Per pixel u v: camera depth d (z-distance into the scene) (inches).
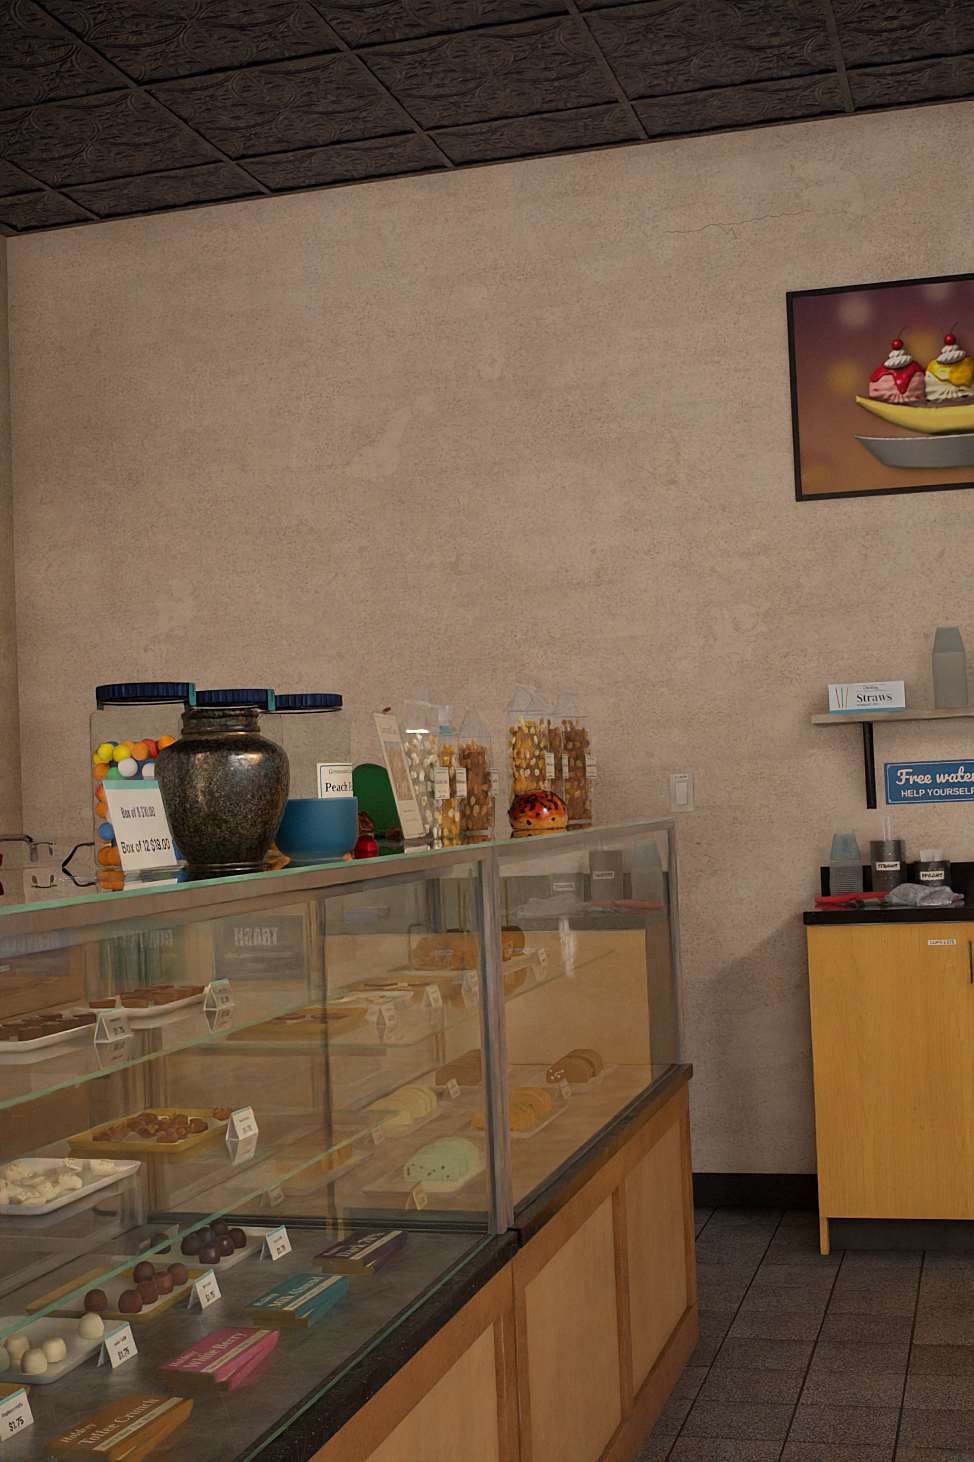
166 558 223.52
